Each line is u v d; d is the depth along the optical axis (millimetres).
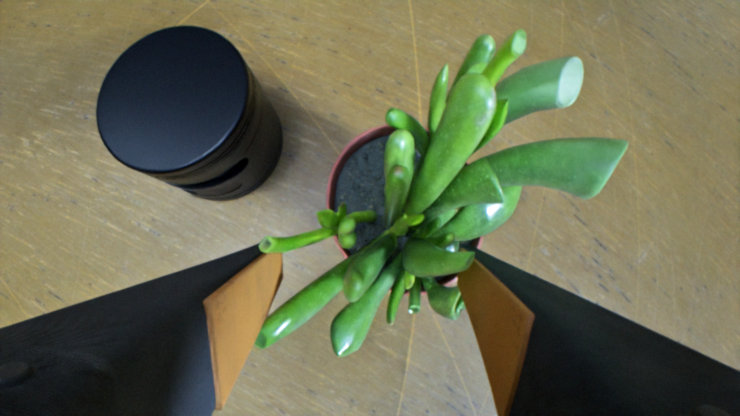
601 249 129
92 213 236
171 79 141
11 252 263
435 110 71
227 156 148
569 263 138
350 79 175
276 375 202
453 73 153
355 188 136
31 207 254
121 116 150
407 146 71
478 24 142
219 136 136
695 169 94
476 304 75
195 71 138
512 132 145
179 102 141
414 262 86
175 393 57
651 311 116
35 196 252
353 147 134
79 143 237
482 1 138
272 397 204
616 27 103
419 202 86
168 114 143
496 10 135
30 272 257
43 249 252
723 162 83
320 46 179
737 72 68
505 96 65
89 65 231
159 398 53
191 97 139
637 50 100
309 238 98
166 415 55
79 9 233
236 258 90
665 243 109
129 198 226
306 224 192
